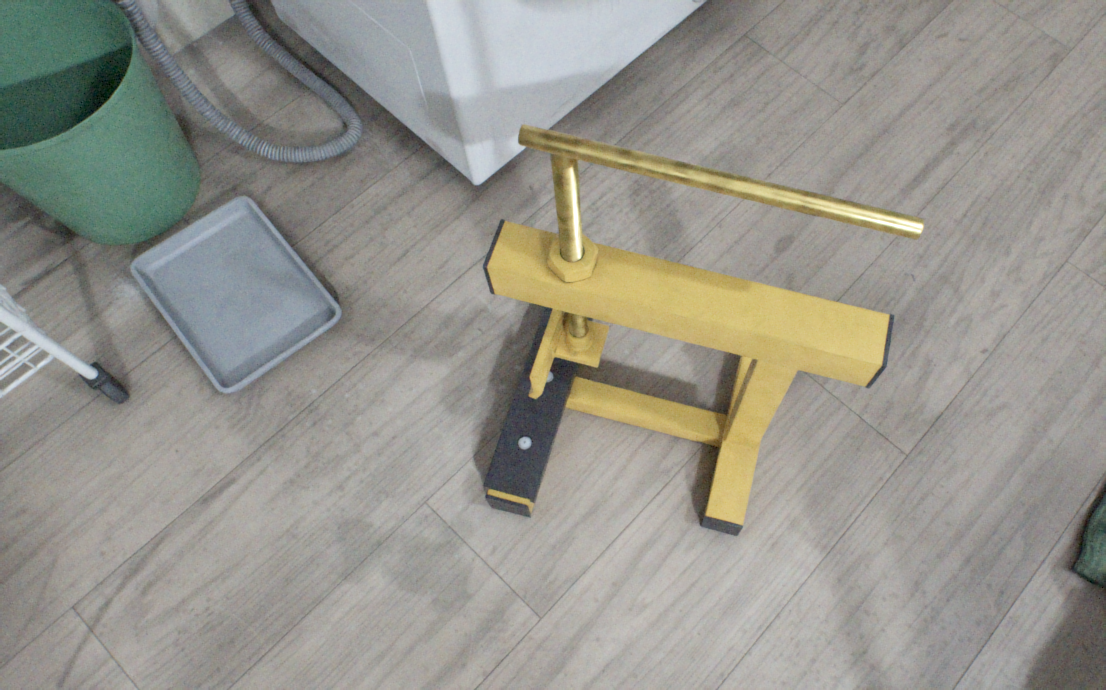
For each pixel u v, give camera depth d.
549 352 0.874
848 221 0.581
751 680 0.948
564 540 1.002
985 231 1.204
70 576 0.963
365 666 0.937
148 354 1.076
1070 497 1.050
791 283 1.156
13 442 1.022
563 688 0.936
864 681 0.952
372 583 0.973
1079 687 0.959
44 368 1.062
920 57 1.331
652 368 1.097
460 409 1.063
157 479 1.012
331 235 1.157
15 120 1.083
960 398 1.098
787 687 0.946
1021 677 0.961
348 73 1.228
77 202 1.022
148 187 1.066
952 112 1.289
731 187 0.582
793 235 1.188
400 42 1.004
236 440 1.035
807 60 1.319
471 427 1.054
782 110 1.277
